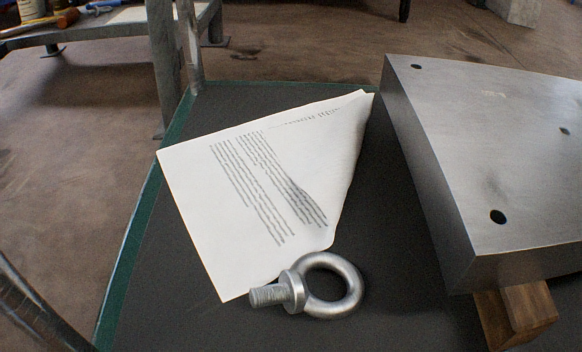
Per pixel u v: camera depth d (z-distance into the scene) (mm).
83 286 433
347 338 248
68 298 414
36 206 537
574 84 408
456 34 1272
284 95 509
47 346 147
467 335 243
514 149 279
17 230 490
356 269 283
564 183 246
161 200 349
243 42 1077
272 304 252
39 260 453
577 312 243
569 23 1888
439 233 253
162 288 273
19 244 469
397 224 337
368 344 243
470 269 205
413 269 297
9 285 121
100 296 426
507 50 1210
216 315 259
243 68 940
